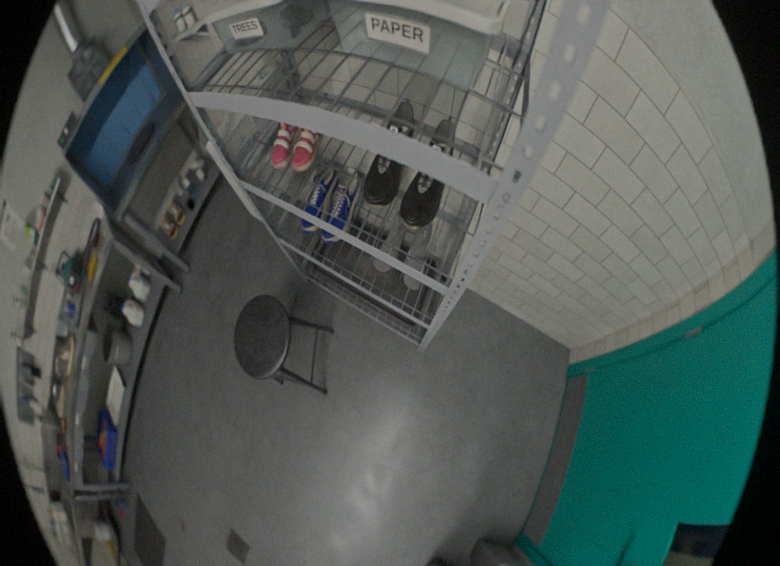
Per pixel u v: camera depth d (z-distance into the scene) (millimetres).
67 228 664
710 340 272
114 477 1133
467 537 1160
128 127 1020
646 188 431
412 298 1446
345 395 1462
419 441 1366
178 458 1308
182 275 1757
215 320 1627
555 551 749
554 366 1429
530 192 787
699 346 336
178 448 1333
